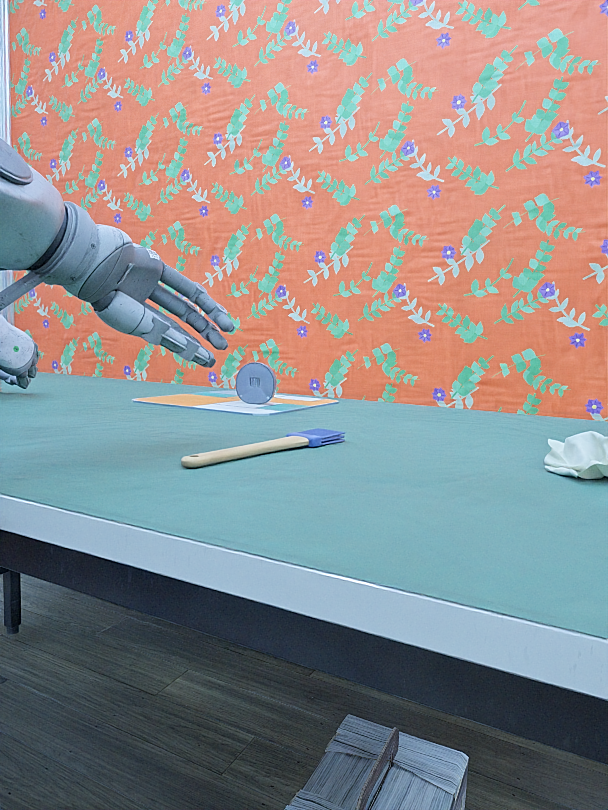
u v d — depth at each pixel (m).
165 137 1.255
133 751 1.161
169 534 0.309
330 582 0.265
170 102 1.241
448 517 0.358
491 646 0.233
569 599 0.246
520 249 0.944
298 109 1.105
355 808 0.663
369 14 1.027
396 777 0.711
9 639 1.563
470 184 0.971
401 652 0.263
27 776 1.084
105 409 0.806
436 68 0.981
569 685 0.221
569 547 0.311
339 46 1.057
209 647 1.563
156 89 1.255
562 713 0.232
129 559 0.323
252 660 1.509
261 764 1.139
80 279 0.458
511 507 0.386
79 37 1.345
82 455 0.496
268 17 1.118
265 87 1.133
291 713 1.300
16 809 1.009
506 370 0.969
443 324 1.011
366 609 0.258
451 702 0.254
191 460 0.458
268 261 1.162
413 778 0.709
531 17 0.908
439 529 0.333
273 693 1.370
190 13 1.199
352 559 0.281
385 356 1.065
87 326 1.410
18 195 0.380
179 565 0.306
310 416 0.820
